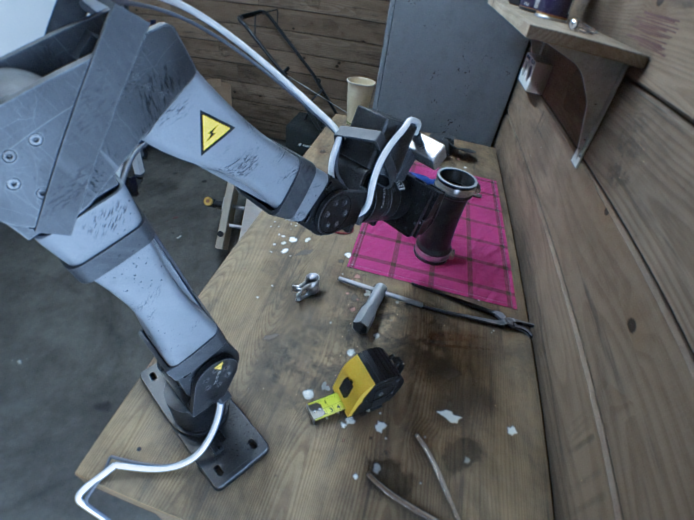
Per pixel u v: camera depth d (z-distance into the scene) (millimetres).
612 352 402
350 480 415
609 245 460
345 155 407
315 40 2515
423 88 1213
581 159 599
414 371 536
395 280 674
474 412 495
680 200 343
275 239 723
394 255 724
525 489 423
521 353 579
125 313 1609
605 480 350
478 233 813
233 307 587
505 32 1047
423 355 558
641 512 290
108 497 1073
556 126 733
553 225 650
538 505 409
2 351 1382
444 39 1103
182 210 2215
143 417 440
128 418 436
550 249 640
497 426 483
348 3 2316
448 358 559
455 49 1113
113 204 203
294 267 670
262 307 594
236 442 423
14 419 1196
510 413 499
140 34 160
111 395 1324
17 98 139
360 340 567
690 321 299
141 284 247
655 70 422
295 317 586
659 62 415
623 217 441
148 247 237
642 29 460
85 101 159
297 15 2435
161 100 186
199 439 420
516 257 767
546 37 457
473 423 483
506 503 409
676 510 255
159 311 273
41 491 1047
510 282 702
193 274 1835
